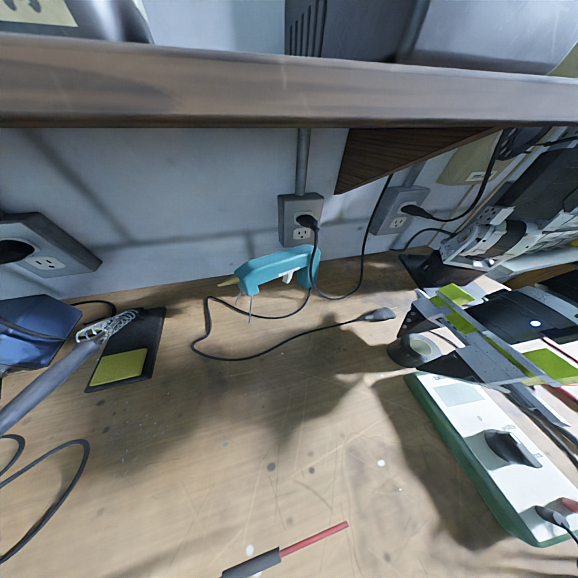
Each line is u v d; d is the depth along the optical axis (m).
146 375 0.252
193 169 0.250
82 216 0.264
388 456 0.197
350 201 0.358
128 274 0.373
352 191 0.341
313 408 0.231
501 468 0.170
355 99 0.072
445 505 0.171
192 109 0.063
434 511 0.168
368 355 0.285
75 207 0.253
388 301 0.375
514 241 0.279
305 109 0.070
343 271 0.454
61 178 0.224
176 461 0.194
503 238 0.282
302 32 0.131
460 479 0.184
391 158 0.205
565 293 0.158
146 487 0.180
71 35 0.084
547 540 0.141
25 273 0.316
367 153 0.234
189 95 0.060
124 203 0.264
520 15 0.079
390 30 0.080
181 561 0.149
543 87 0.085
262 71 0.060
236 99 0.064
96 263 0.315
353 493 0.177
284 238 0.348
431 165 0.336
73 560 0.149
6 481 0.123
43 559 0.150
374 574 0.144
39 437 0.209
